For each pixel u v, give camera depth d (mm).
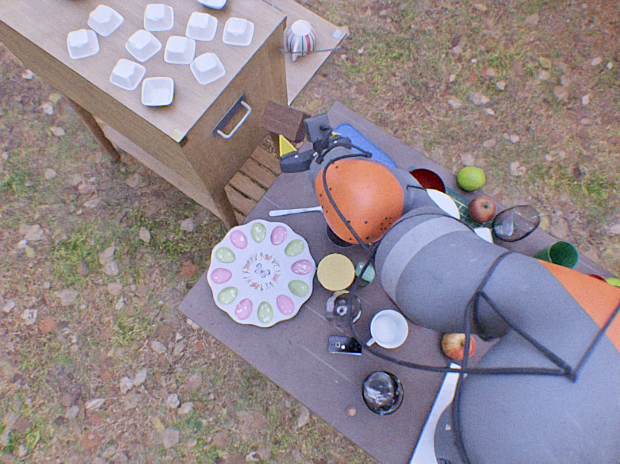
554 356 358
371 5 2352
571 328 377
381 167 667
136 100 970
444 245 491
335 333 1090
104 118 1329
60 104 2196
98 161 2121
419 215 541
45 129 2163
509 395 365
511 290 437
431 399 1052
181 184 1848
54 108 2192
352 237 650
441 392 1043
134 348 1903
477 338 1089
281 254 1120
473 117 2189
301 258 1118
